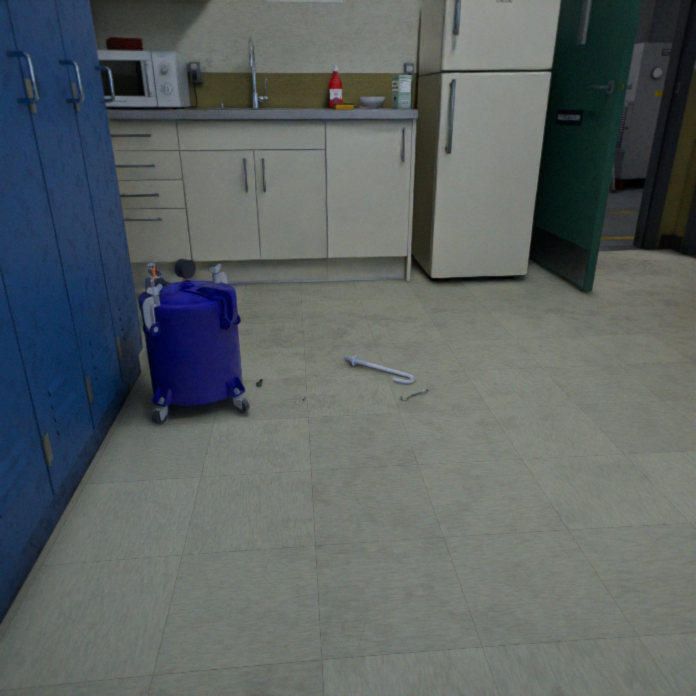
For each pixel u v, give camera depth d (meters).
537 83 2.982
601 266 3.689
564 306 2.986
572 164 3.236
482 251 3.289
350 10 3.365
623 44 2.740
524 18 2.865
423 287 3.299
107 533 1.436
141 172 3.046
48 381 1.392
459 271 3.321
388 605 1.228
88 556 1.365
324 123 3.035
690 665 1.105
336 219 3.227
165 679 1.078
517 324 2.751
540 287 3.288
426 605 1.228
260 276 3.376
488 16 2.847
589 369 2.291
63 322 1.493
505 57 2.922
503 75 2.953
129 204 3.100
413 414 1.967
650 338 2.584
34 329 1.330
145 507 1.525
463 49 2.891
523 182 3.164
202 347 1.849
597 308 2.955
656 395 2.090
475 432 1.860
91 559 1.356
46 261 1.408
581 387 2.149
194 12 3.301
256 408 2.009
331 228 3.243
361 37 3.421
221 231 3.196
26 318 1.294
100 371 1.744
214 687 1.062
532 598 1.246
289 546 1.389
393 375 2.246
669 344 2.520
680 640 1.155
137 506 1.529
